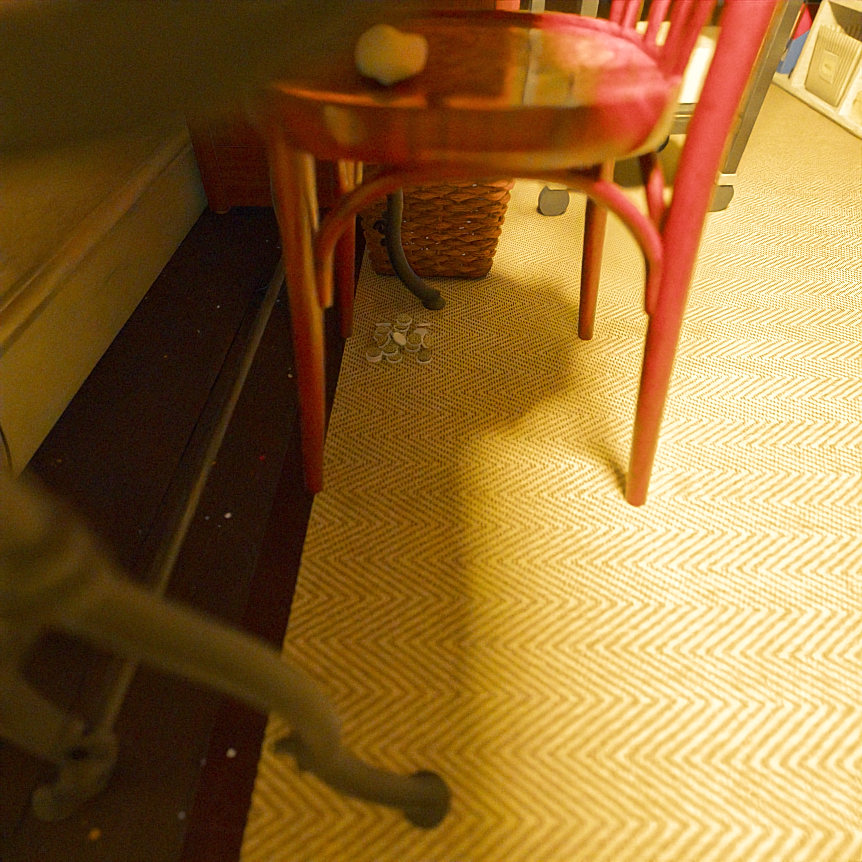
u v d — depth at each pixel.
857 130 1.710
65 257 0.841
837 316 1.029
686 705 0.546
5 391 0.729
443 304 1.033
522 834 0.472
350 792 0.429
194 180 1.288
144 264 1.073
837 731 0.531
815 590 0.635
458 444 0.792
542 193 1.280
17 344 0.749
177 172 1.202
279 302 1.056
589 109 0.395
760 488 0.740
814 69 1.933
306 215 0.484
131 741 0.524
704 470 0.761
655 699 0.550
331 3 0.083
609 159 0.429
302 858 0.459
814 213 1.340
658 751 0.517
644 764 0.510
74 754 0.378
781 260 1.176
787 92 2.075
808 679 0.565
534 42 0.587
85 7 0.085
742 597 0.628
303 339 0.569
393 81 0.463
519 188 1.430
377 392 0.869
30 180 0.792
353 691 0.553
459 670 0.568
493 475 0.752
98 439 0.800
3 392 0.726
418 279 1.008
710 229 1.276
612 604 0.621
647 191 0.512
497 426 0.818
